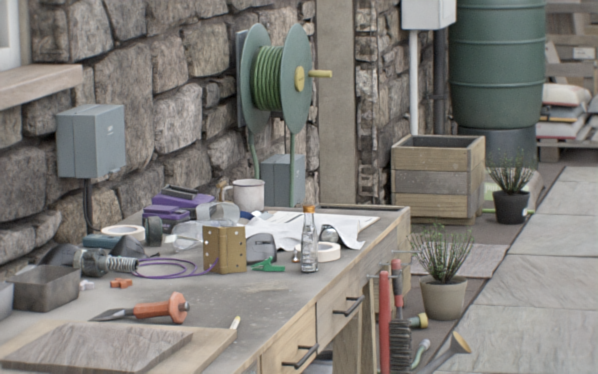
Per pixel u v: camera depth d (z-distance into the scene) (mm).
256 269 3981
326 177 8049
